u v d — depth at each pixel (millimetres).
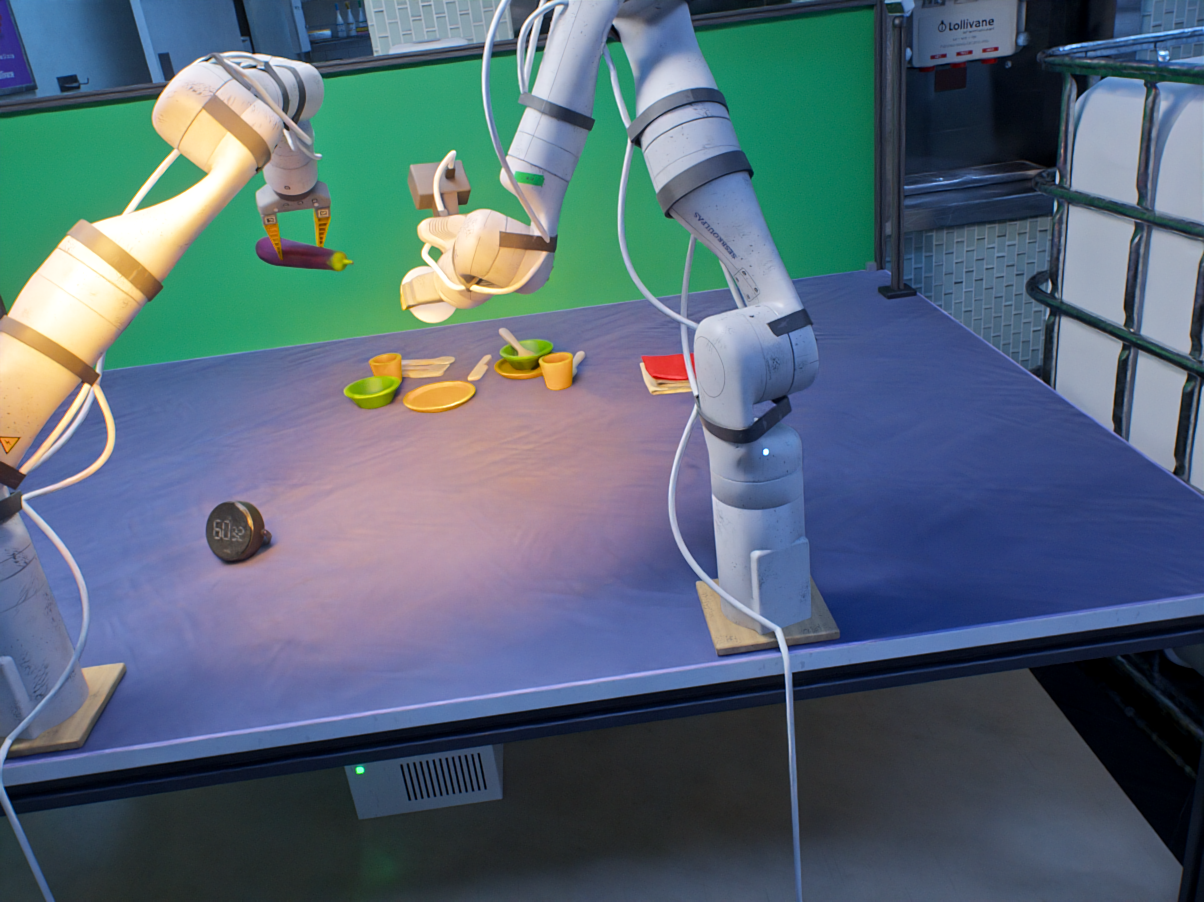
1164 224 1560
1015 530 1166
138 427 1817
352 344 2135
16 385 911
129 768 1007
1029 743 1557
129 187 2022
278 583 1247
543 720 1032
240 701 1035
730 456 954
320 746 1015
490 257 1017
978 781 1498
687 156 940
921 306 1938
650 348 1894
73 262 930
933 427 1441
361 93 1986
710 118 947
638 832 1482
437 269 1144
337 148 2023
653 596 1125
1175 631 1049
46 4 4122
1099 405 1859
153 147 1995
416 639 1101
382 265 2123
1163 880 1310
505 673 1027
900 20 1809
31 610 979
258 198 1471
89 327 938
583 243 2138
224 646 1132
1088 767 1499
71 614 1236
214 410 1854
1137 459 1287
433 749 1027
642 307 2142
